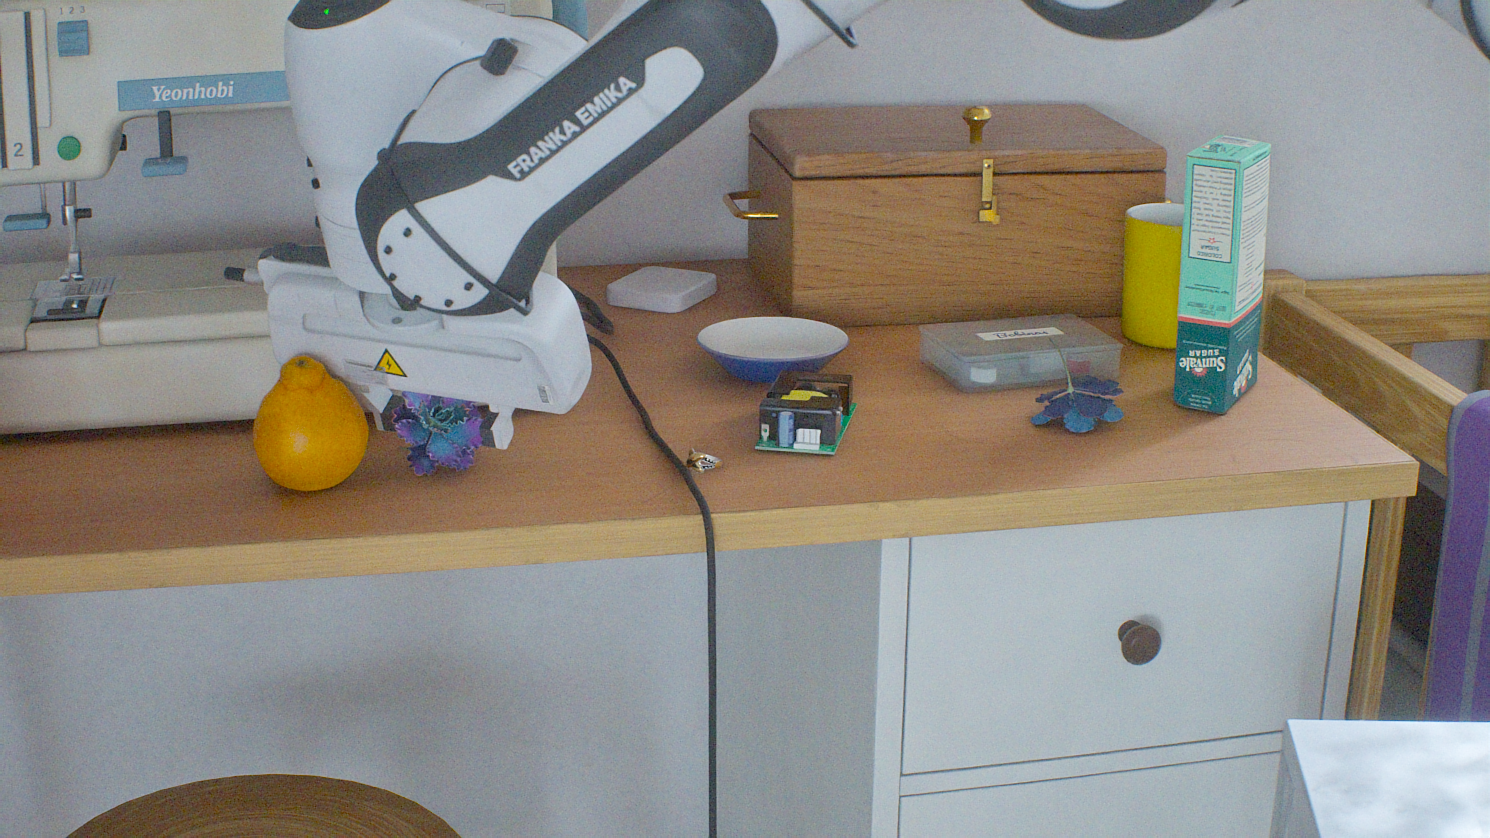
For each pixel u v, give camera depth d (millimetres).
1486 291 1904
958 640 1296
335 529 1186
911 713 1306
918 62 1769
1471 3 754
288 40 1072
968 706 1312
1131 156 1576
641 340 1551
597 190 977
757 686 1680
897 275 1577
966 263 1583
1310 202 1879
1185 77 1818
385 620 1836
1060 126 1656
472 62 1064
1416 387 1592
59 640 1784
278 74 1317
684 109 942
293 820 1466
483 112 1028
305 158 1696
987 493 1243
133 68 1299
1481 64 1869
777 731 1610
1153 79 1813
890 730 1306
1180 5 787
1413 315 1896
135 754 1831
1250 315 1404
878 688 1295
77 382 1315
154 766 1838
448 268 1009
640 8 930
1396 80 1858
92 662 1796
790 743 1564
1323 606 1342
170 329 1317
